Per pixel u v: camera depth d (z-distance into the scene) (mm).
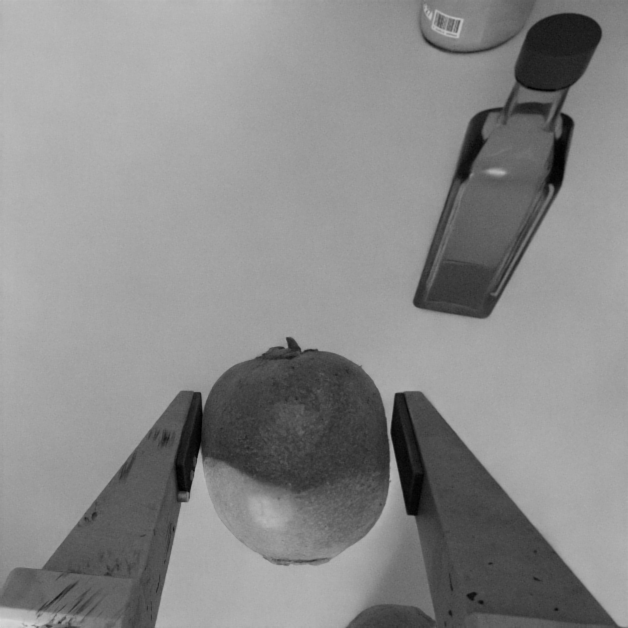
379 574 324
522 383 341
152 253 449
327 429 138
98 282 452
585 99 399
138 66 532
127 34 553
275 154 453
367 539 332
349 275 397
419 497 130
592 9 425
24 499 400
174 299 428
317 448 138
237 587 342
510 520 109
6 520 398
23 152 530
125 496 131
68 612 103
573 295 352
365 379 146
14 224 500
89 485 391
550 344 345
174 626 343
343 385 142
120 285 446
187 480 146
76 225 480
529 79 236
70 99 540
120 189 482
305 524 142
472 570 101
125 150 497
